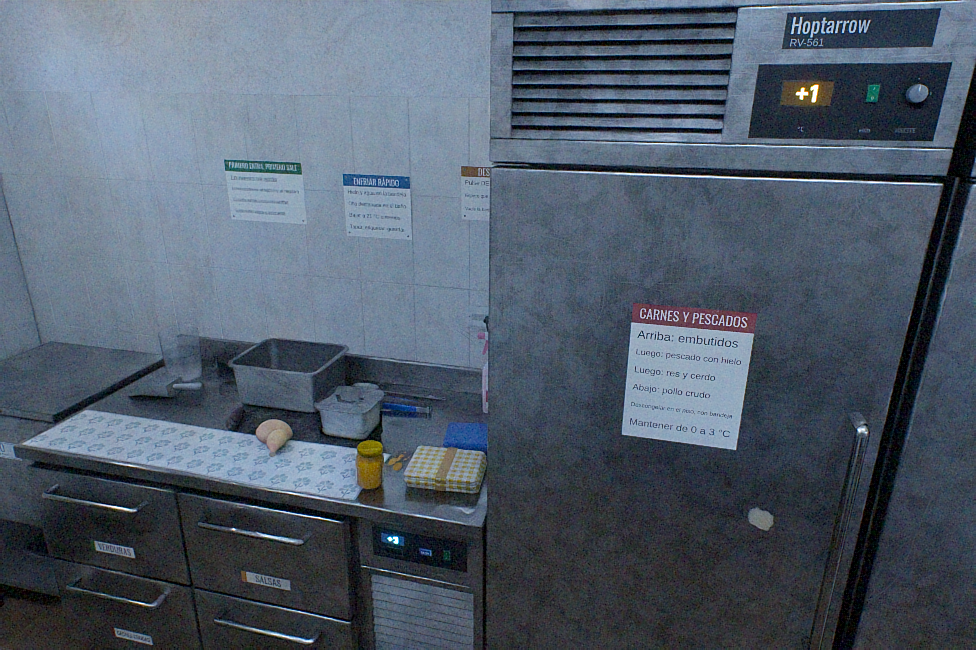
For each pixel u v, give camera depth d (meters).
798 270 1.072
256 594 1.797
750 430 1.182
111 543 1.883
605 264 1.151
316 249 2.265
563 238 1.155
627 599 1.373
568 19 1.050
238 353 2.398
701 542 1.283
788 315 1.099
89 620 2.026
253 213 2.277
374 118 2.057
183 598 1.881
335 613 1.742
